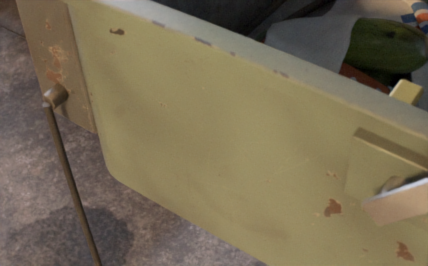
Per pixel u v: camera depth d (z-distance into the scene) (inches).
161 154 19.02
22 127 65.71
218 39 14.09
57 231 56.39
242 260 53.35
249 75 13.80
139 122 18.67
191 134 17.42
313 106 13.18
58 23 19.26
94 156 62.35
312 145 14.70
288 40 21.80
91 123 21.88
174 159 18.74
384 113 12.26
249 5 26.84
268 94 14.56
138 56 16.70
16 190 59.90
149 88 17.29
